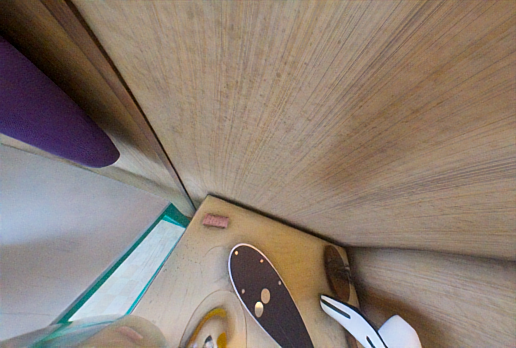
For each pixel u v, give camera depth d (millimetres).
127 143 248
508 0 63
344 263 322
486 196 132
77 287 247
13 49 132
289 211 298
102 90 158
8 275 243
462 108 87
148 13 91
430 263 246
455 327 216
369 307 297
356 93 91
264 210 342
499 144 98
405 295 259
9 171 313
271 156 165
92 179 339
